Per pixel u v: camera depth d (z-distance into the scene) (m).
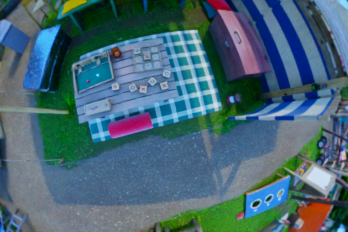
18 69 1.114
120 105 0.908
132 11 1.338
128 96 0.914
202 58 1.455
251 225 1.598
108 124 1.211
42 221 1.138
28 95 1.177
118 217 1.343
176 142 1.425
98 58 0.855
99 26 1.305
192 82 1.440
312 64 0.631
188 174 1.443
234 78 1.308
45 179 1.213
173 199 1.425
